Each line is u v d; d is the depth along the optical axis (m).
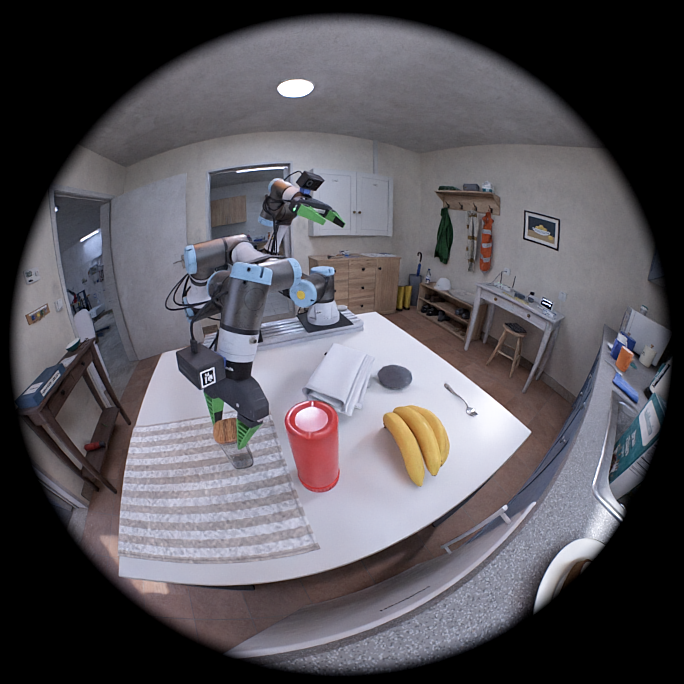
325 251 2.814
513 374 1.887
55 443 0.361
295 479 0.385
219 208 4.215
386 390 0.622
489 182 1.666
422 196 2.847
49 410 0.329
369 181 2.341
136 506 0.227
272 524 0.291
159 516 0.234
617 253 0.617
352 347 0.825
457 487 0.347
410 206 2.915
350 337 0.891
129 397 1.485
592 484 0.135
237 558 0.215
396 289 3.002
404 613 0.112
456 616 0.071
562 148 0.644
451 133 1.495
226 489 0.340
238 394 0.308
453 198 2.326
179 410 0.513
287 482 0.374
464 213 2.284
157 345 2.128
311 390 0.513
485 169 1.682
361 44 0.363
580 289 1.145
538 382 1.730
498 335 2.305
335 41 0.342
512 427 0.457
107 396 1.411
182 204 1.640
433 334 2.643
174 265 1.906
